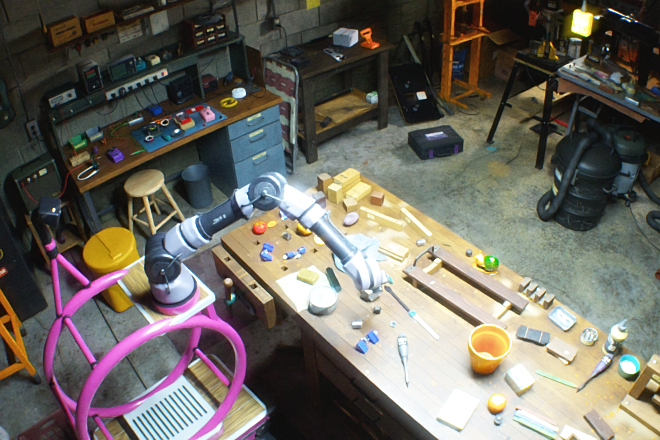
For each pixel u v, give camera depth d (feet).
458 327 5.838
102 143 10.324
